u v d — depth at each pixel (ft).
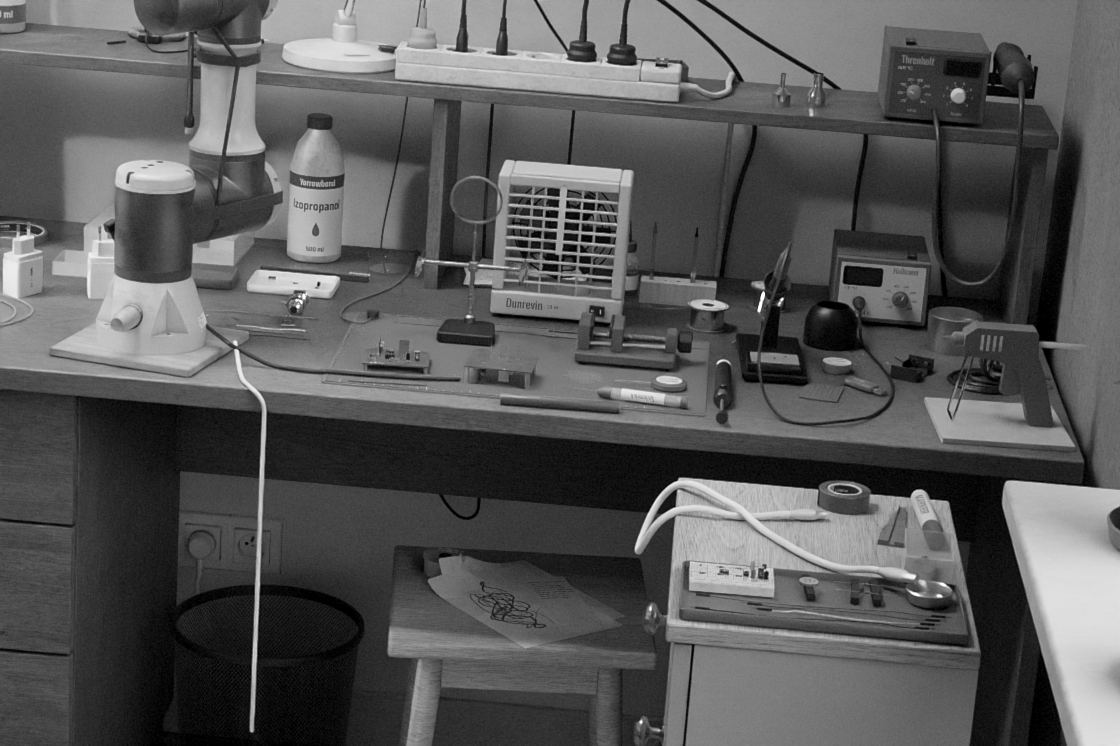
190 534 12.450
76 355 10.021
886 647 8.269
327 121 11.480
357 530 12.444
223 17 10.020
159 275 10.017
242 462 12.071
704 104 11.042
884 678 8.310
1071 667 7.163
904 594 8.651
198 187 10.097
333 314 10.859
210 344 10.220
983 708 11.070
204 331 10.189
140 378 9.874
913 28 11.338
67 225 11.926
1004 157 11.721
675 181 11.856
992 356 9.906
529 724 12.617
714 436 9.775
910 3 11.555
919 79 10.916
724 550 8.942
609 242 11.052
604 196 11.068
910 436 9.844
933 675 8.295
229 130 10.106
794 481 11.911
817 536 9.135
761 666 8.327
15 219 11.964
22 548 10.186
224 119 10.202
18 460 10.083
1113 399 9.639
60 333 10.344
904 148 11.741
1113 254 9.927
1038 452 9.767
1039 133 10.941
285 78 11.076
